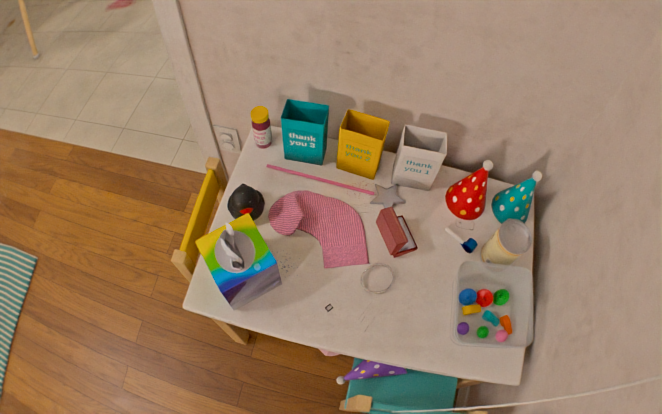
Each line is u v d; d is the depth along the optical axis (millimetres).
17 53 1854
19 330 1197
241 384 1208
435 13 656
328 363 1254
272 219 899
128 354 1215
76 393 1132
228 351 1251
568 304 727
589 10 536
